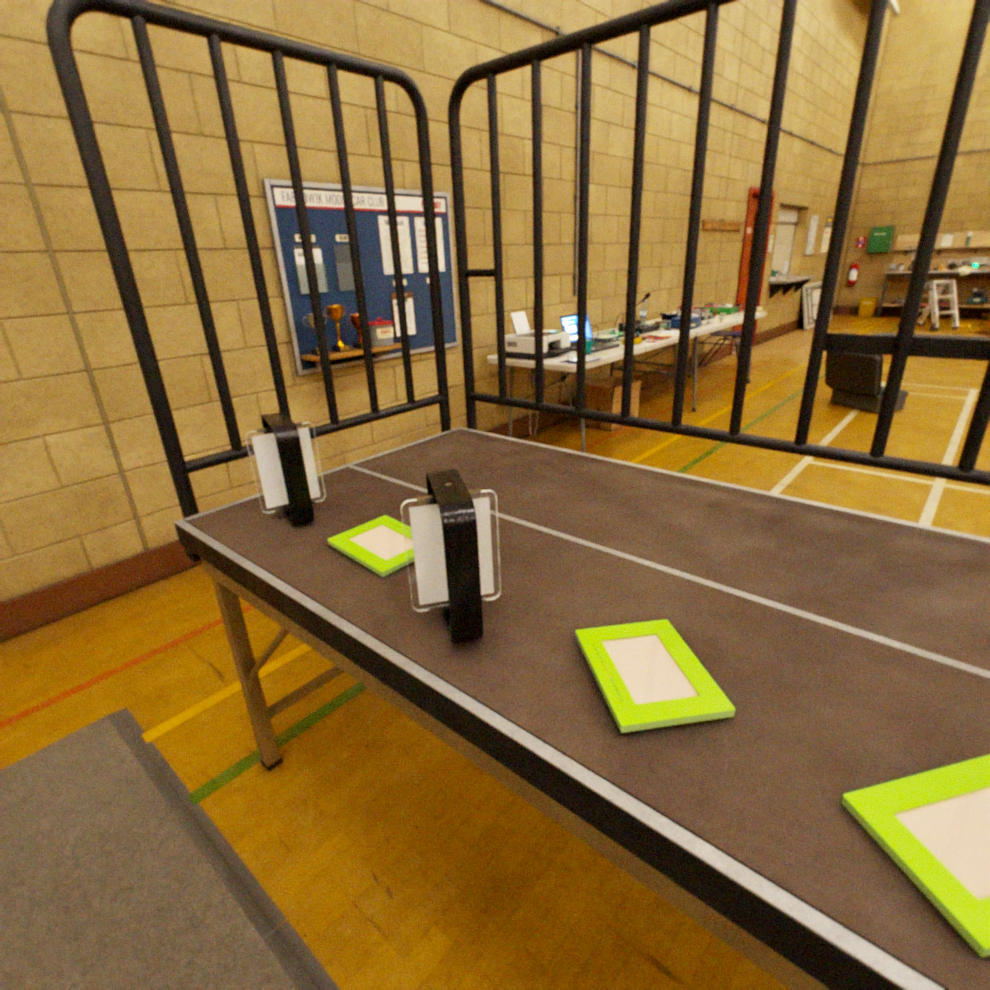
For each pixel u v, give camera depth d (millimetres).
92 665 2123
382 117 1550
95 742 1764
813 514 1263
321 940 1225
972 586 976
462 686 796
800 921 501
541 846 1401
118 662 2133
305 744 1730
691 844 570
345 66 1437
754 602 958
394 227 1658
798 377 6326
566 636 892
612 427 4674
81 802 1565
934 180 1024
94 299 2269
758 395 5623
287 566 1138
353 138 2945
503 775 805
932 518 2973
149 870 1378
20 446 2198
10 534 2237
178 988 1148
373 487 1524
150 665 2109
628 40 4514
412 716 932
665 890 654
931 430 4362
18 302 2097
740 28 5900
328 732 1771
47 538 2333
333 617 964
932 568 1035
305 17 2630
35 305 2136
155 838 1456
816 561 1074
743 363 1341
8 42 1925
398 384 3543
